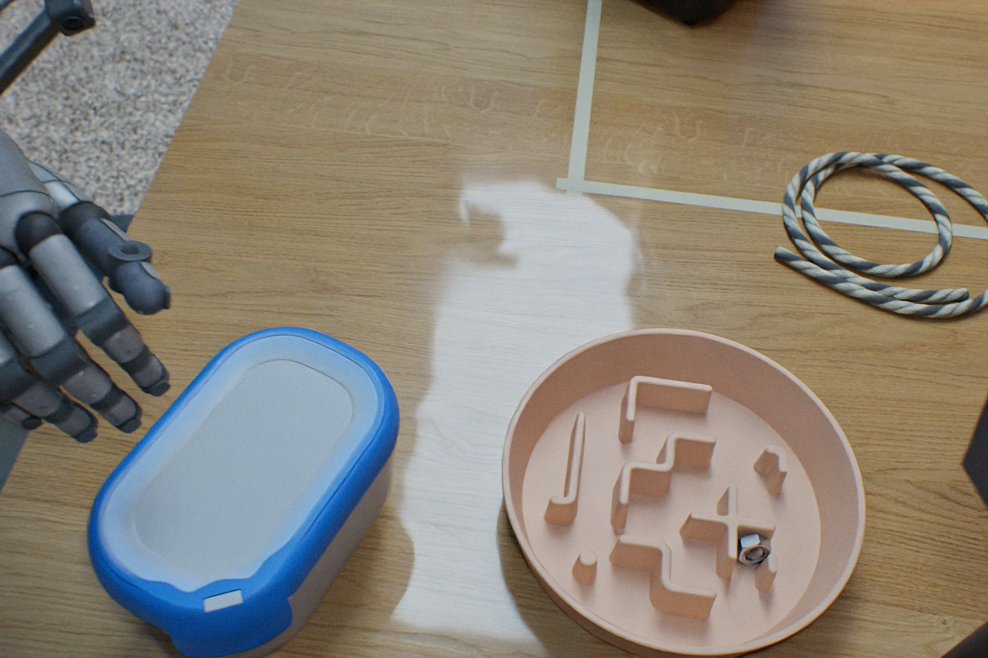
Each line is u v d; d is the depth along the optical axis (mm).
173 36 2011
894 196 720
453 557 540
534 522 548
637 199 712
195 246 674
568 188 716
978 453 243
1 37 1996
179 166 721
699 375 601
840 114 774
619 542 515
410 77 789
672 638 510
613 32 831
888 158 733
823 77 802
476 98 775
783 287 664
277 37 816
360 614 520
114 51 1977
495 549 544
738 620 517
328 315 640
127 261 382
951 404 610
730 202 711
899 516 562
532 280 663
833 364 626
